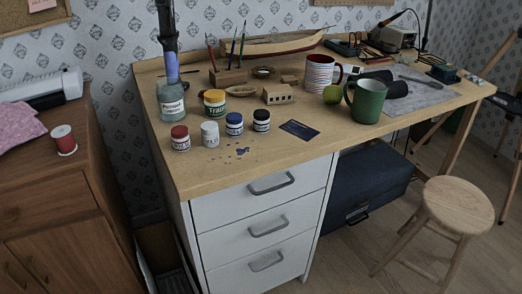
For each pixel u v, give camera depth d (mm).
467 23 1764
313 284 1164
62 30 785
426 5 1476
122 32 889
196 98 827
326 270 1219
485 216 877
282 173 708
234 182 589
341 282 1169
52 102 726
